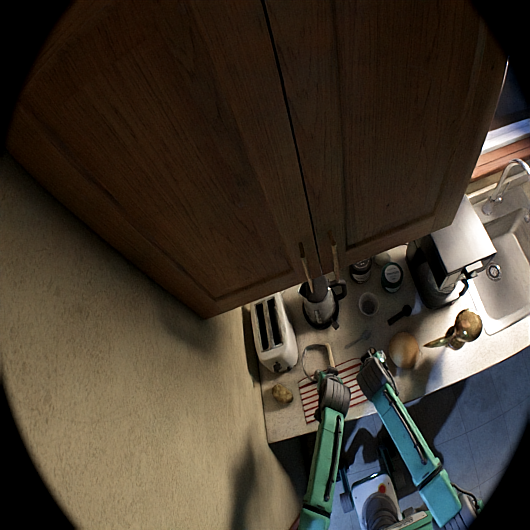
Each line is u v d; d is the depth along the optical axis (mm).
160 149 365
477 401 1592
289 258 646
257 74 316
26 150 305
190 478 548
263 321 1196
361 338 1146
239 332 1104
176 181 411
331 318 1186
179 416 574
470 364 971
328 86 344
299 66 318
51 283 346
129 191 406
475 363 966
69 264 386
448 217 650
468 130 441
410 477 1564
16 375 260
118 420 407
